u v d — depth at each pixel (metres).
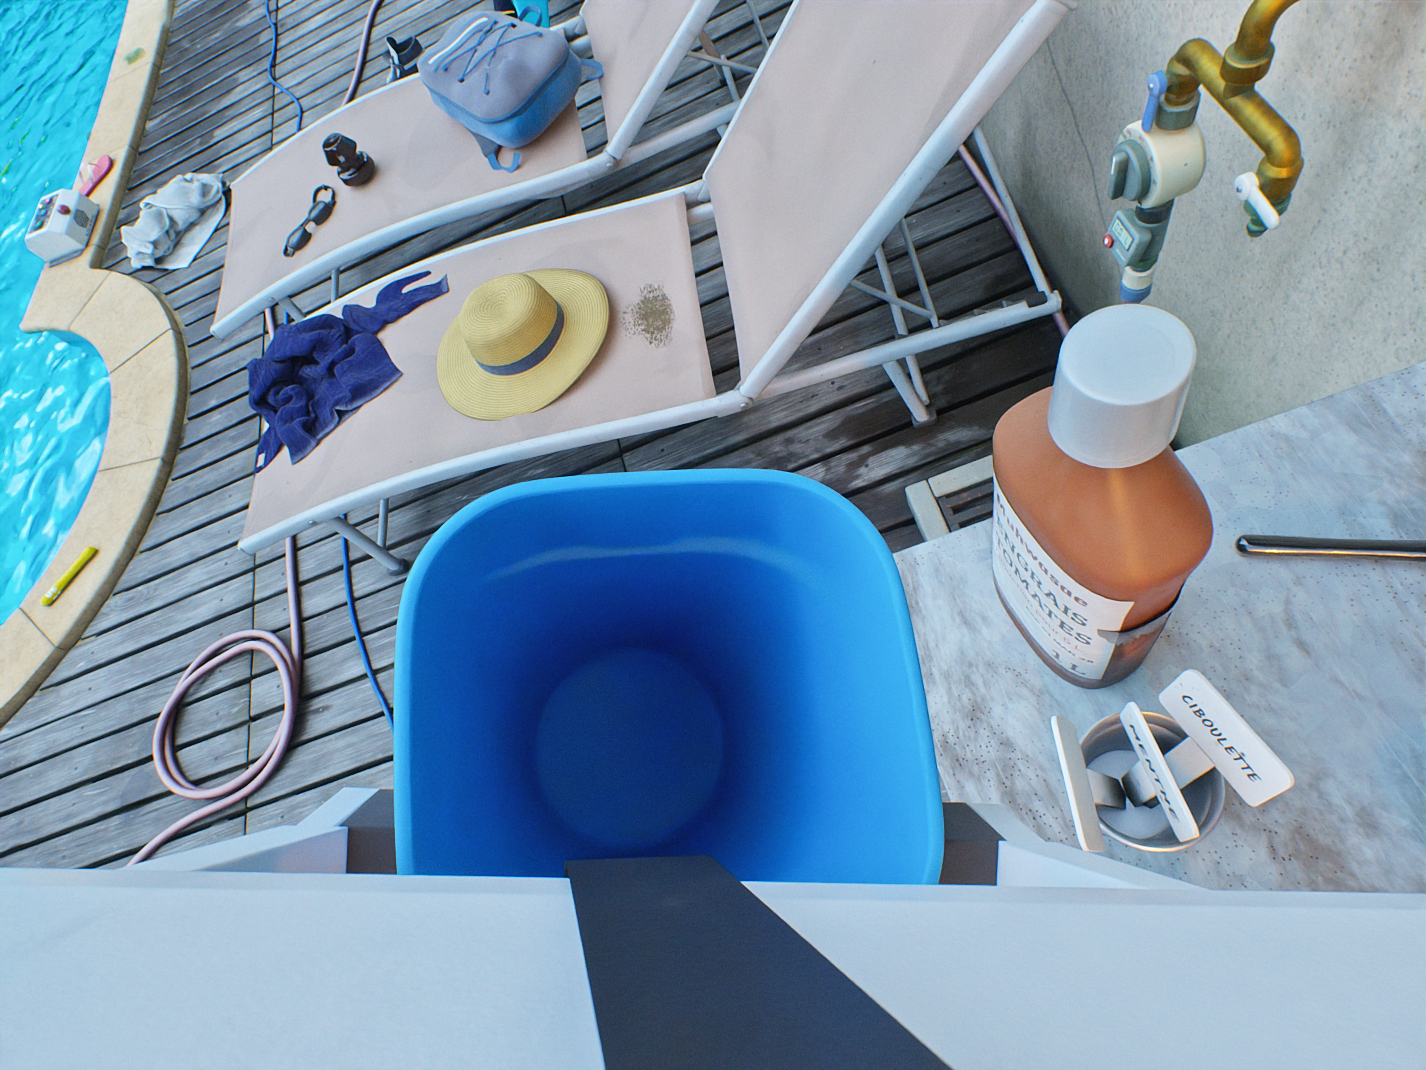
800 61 1.278
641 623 0.171
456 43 1.793
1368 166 0.734
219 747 1.767
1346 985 0.053
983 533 0.528
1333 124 0.756
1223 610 0.464
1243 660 0.451
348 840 0.096
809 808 0.133
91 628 2.057
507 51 1.690
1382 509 0.459
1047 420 0.324
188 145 2.958
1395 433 0.473
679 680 0.193
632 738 0.187
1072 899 0.064
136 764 1.847
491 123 1.709
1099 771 0.445
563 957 0.052
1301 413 0.495
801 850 0.128
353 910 0.057
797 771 0.141
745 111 1.433
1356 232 0.778
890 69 1.055
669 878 0.061
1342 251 0.806
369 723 1.667
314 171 1.988
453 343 1.542
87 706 1.952
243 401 2.237
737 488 0.107
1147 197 0.823
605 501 0.106
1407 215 0.712
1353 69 0.710
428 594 0.097
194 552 2.050
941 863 0.095
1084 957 0.055
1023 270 1.608
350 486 1.489
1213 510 0.488
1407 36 0.646
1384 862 0.396
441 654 0.105
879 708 0.109
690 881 0.060
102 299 2.645
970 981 0.052
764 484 0.106
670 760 0.187
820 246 1.164
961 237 1.689
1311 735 0.427
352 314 1.682
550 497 0.102
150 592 2.041
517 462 1.826
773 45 1.350
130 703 1.906
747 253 1.382
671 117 2.147
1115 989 0.052
